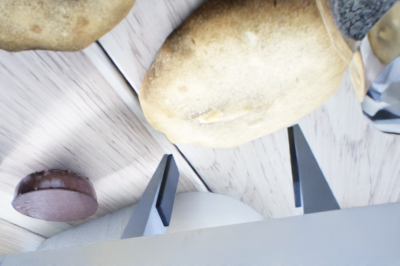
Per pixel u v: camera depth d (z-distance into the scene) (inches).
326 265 2.42
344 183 11.07
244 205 11.80
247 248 2.77
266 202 11.89
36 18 4.86
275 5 5.16
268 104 6.74
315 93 6.59
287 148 9.08
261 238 2.79
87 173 9.44
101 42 5.88
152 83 6.27
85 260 3.42
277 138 8.65
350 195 11.89
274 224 2.83
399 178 11.04
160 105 6.63
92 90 6.79
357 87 3.12
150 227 4.89
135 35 5.79
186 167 9.55
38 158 8.66
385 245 2.36
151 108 6.77
